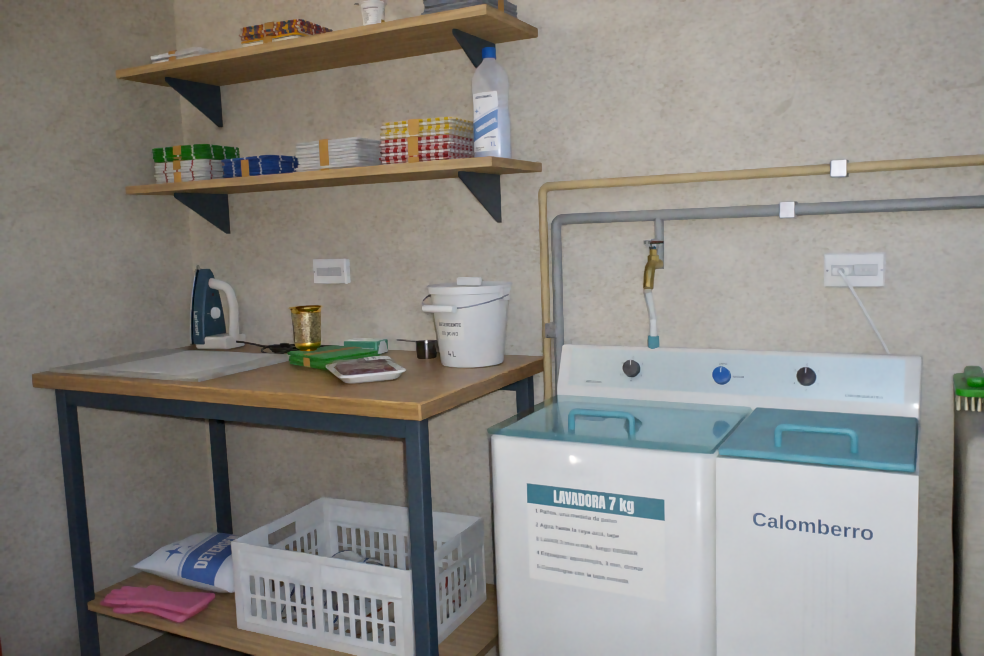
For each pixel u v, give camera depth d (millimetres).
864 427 1524
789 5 1746
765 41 1776
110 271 2371
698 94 1854
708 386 1786
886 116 1687
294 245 2437
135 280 2446
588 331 2041
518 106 2058
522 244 2096
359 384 1793
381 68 2228
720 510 1430
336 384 1803
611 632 1553
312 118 2353
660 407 1826
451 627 1954
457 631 1964
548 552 1594
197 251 2620
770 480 1385
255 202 2486
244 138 2477
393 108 2225
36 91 2164
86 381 2015
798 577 1382
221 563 2224
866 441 1429
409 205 2238
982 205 1592
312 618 2044
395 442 2350
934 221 1669
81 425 2299
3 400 2103
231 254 2555
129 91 2415
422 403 1581
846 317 1766
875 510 1314
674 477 1461
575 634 1588
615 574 1535
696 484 1445
